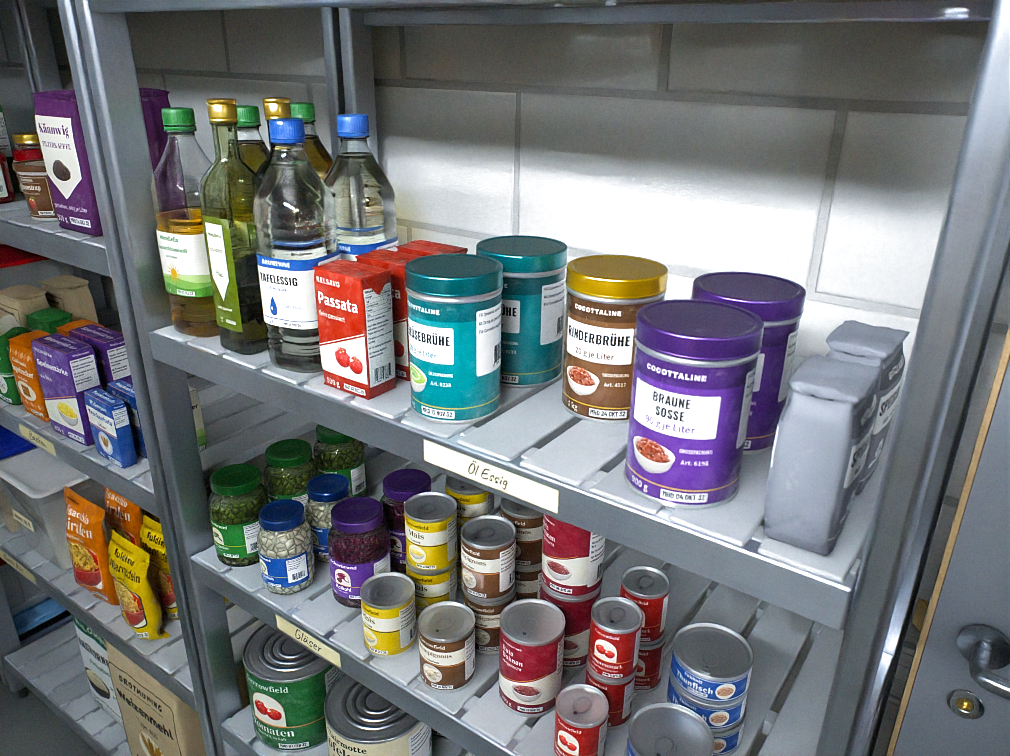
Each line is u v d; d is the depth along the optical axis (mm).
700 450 609
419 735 1119
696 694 807
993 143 411
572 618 918
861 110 860
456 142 1201
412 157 1262
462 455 732
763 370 685
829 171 900
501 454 712
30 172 1116
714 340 570
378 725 1103
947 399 479
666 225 1039
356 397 835
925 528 894
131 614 1410
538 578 1014
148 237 983
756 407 699
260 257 840
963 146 420
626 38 989
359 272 784
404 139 1260
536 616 883
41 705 2048
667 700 857
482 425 767
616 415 770
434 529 965
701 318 614
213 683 1259
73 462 1301
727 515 622
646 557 1165
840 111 873
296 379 866
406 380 866
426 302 723
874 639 542
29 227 1124
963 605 818
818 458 543
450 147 1211
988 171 416
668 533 620
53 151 1039
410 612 957
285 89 1386
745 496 650
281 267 831
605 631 815
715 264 1016
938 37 796
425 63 1186
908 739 907
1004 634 799
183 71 1542
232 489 1080
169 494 1122
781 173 930
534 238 871
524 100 1105
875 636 541
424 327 735
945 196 837
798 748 847
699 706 810
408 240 1329
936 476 868
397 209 1319
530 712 879
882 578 524
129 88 918
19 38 1732
